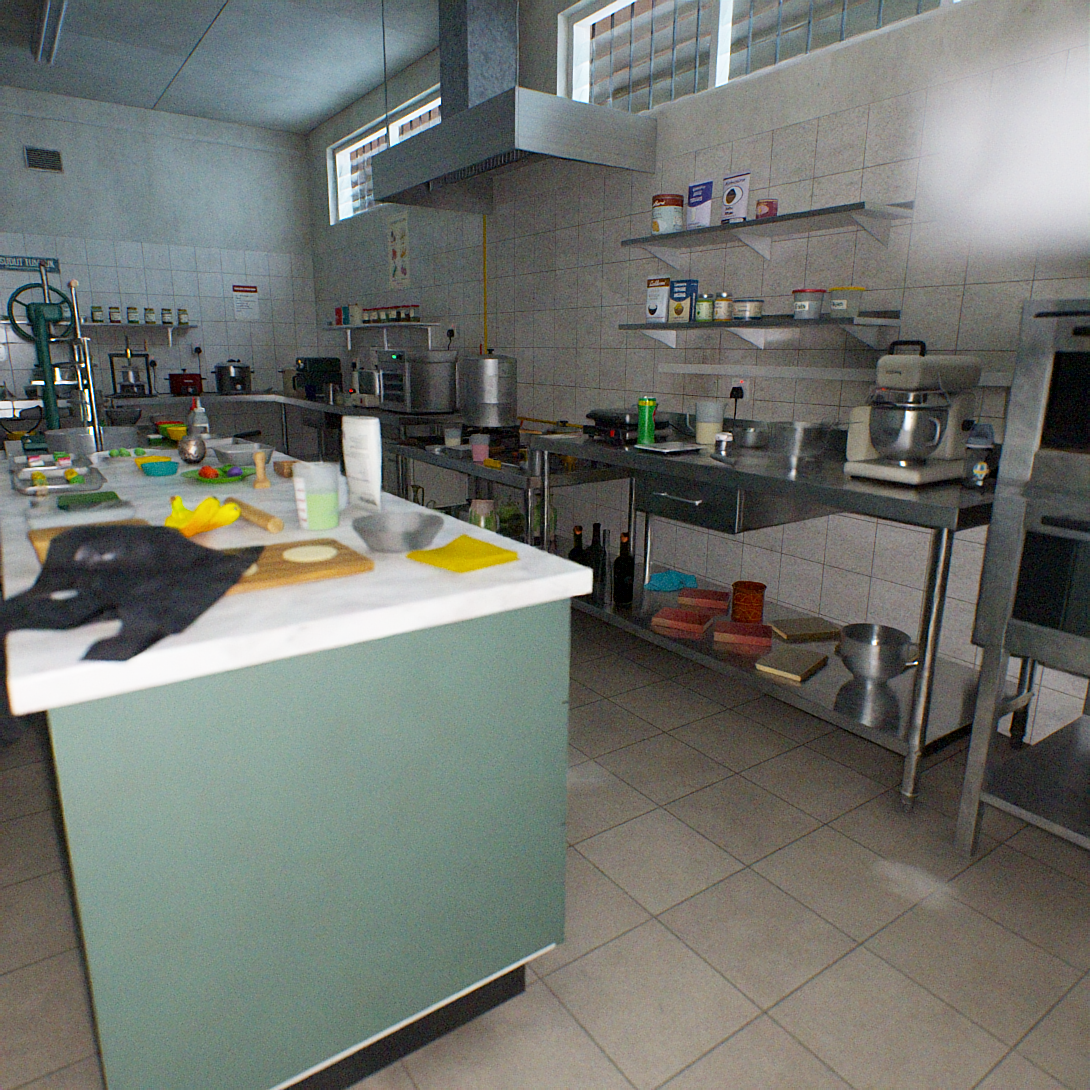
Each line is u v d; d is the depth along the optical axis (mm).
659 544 3721
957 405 2202
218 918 1045
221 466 2330
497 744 1262
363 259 6122
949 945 1603
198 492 1913
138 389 5991
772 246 2974
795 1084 1296
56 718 883
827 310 2816
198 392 6355
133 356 6065
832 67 2677
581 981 1503
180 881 1005
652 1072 1315
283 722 1042
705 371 3310
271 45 4784
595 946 1592
